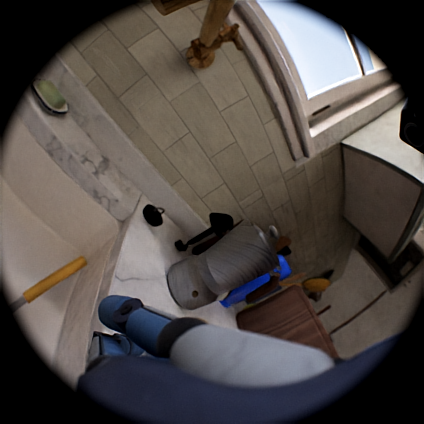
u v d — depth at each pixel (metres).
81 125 0.220
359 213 0.449
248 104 0.285
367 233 0.442
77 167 0.197
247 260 0.210
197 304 0.230
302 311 0.297
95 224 0.265
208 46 0.152
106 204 0.248
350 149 0.345
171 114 0.271
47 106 0.130
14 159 0.138
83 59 0.151
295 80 0.307
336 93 0.332
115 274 0.166
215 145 0.327
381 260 0.589
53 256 0.223
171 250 0.318
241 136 0.325
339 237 0.696
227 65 0.230
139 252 0.229
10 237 0.140
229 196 0.412
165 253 0.292
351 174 0.400
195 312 0.258
